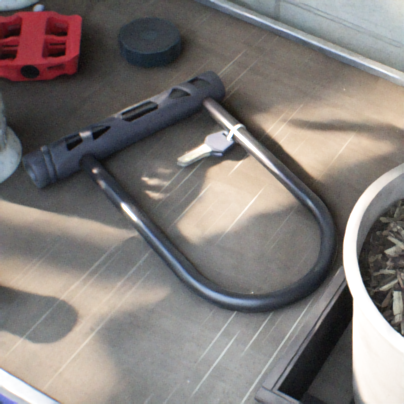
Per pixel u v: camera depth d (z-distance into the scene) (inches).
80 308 25.39
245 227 28.77
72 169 28.62
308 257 28.26
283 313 26.47
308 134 32.66
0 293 25.30
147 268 26.88
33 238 27.00
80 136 28.91
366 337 19.22
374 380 20.15
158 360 24.55
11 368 23.57
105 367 24.10
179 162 30.20
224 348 25.21
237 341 25.46
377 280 19.46
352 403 24.38
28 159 27.65
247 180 30.38
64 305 25.38
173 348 24.93
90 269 26.49
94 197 28.67
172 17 36.78
